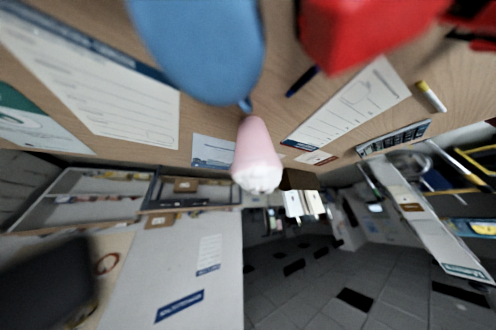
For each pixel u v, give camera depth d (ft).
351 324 6.005
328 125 0.844
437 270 9.714
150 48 0.274
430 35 0.453
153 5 0.217
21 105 0.552
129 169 5.970
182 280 5.727
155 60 0.299
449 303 6.847
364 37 0.209
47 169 4.442
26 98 0.526
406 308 6.650
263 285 9.717
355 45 0.219
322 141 1.045
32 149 0.832
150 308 4.922
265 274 11.356
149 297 5.027
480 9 0.297
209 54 0.284
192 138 0.873
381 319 6.143
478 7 0.299
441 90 0.694
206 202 6.031
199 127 0.775
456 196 6.114
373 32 0.205
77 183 5.426
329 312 6.739
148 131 0.762
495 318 6.076
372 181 17.131
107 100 0.556
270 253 16.765
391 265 10.838
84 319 3.999
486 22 0.290
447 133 6.080
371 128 0.978
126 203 5.914
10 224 3.957
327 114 0.742
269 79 0.535
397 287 8.174
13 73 0.449
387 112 0.817
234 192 9.464
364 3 0.175
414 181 6.670
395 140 1.105
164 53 0.276
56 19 0.342
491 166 11.330
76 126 0.682
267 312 7.138
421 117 0.910
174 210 5.103
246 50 0.285
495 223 11.124
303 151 1.253
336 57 0.234
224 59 0.295
